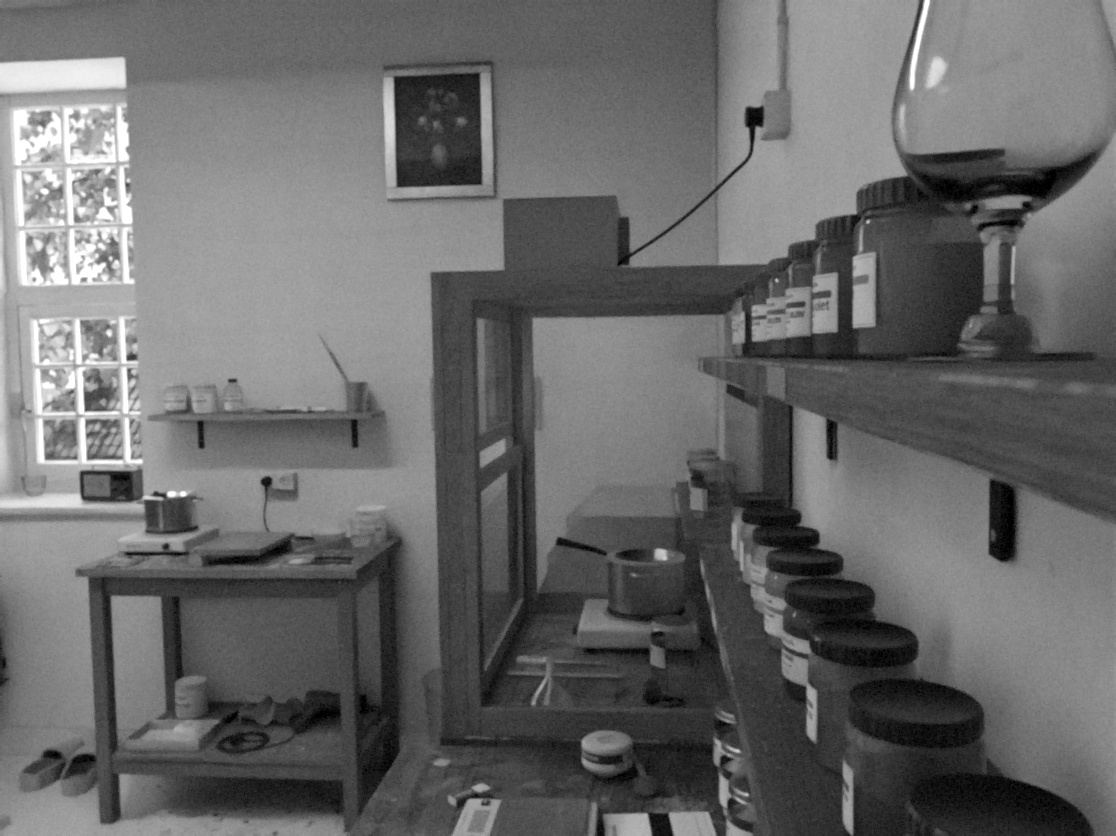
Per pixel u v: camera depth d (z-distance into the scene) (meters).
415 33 3.416
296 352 3.535
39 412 4.059
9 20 3.553
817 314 0.586
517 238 1.807
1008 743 0.609
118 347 3.991
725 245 2.920
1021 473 0.161
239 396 3.465
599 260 1.796
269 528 3.590
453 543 1.602
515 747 1.611
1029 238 0.567
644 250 3.391
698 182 3.358
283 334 3.535
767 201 1.850
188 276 3.554
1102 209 0.475
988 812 0.381
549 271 1.556
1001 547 0.593
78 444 4.036
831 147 1.188
